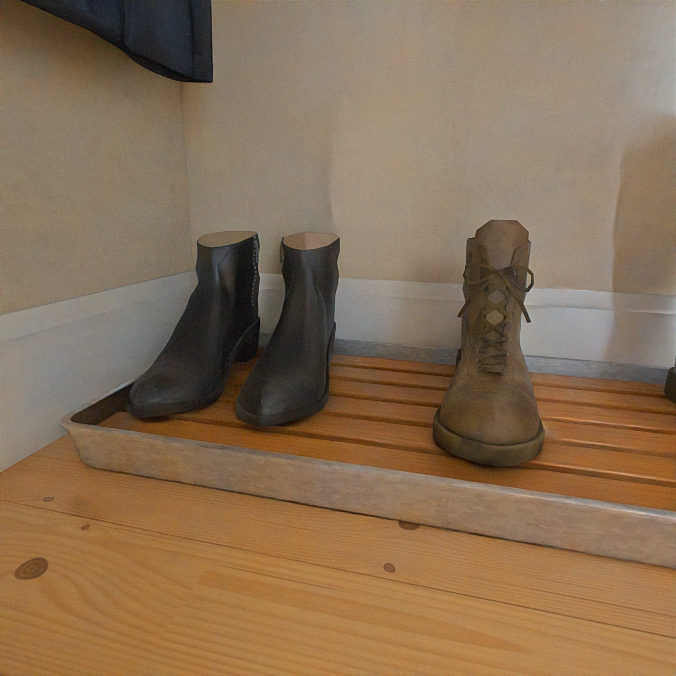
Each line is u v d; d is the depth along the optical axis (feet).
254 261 1.941
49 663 0.809
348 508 1.204
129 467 1.351
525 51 1.834
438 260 2.134
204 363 1.628
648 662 0.830
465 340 1.691
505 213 2.011
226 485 1.282
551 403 1.657
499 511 1.091
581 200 1.926
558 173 1.920
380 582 0.997
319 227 2.229
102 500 1.256
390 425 1.466
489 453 1.171
